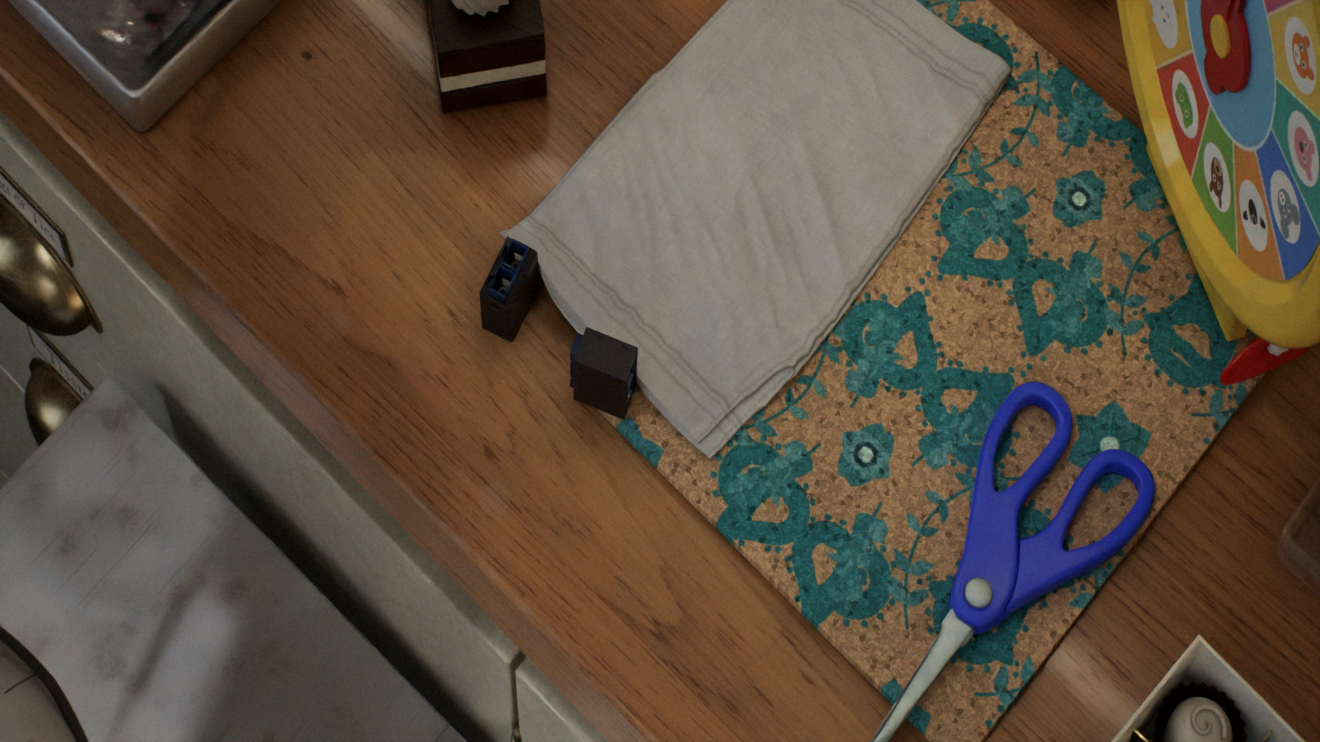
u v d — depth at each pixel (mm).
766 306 1183
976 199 1215
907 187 1210
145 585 1283
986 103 1233
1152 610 1128
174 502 1304
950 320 1186
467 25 1210
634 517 1145
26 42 1254
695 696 1107
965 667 1110
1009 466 1153
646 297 1184
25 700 855
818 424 1161
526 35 1209
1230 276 1131
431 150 1229
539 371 1177
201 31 1226
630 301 1183
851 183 1213
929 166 1215
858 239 1198
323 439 1196
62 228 1319
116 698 1256
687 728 1101
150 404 1384
